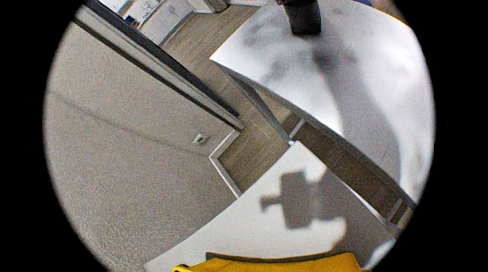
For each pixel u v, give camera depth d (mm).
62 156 217
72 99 352
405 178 86
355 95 152
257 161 1080
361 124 139
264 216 153
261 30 271
